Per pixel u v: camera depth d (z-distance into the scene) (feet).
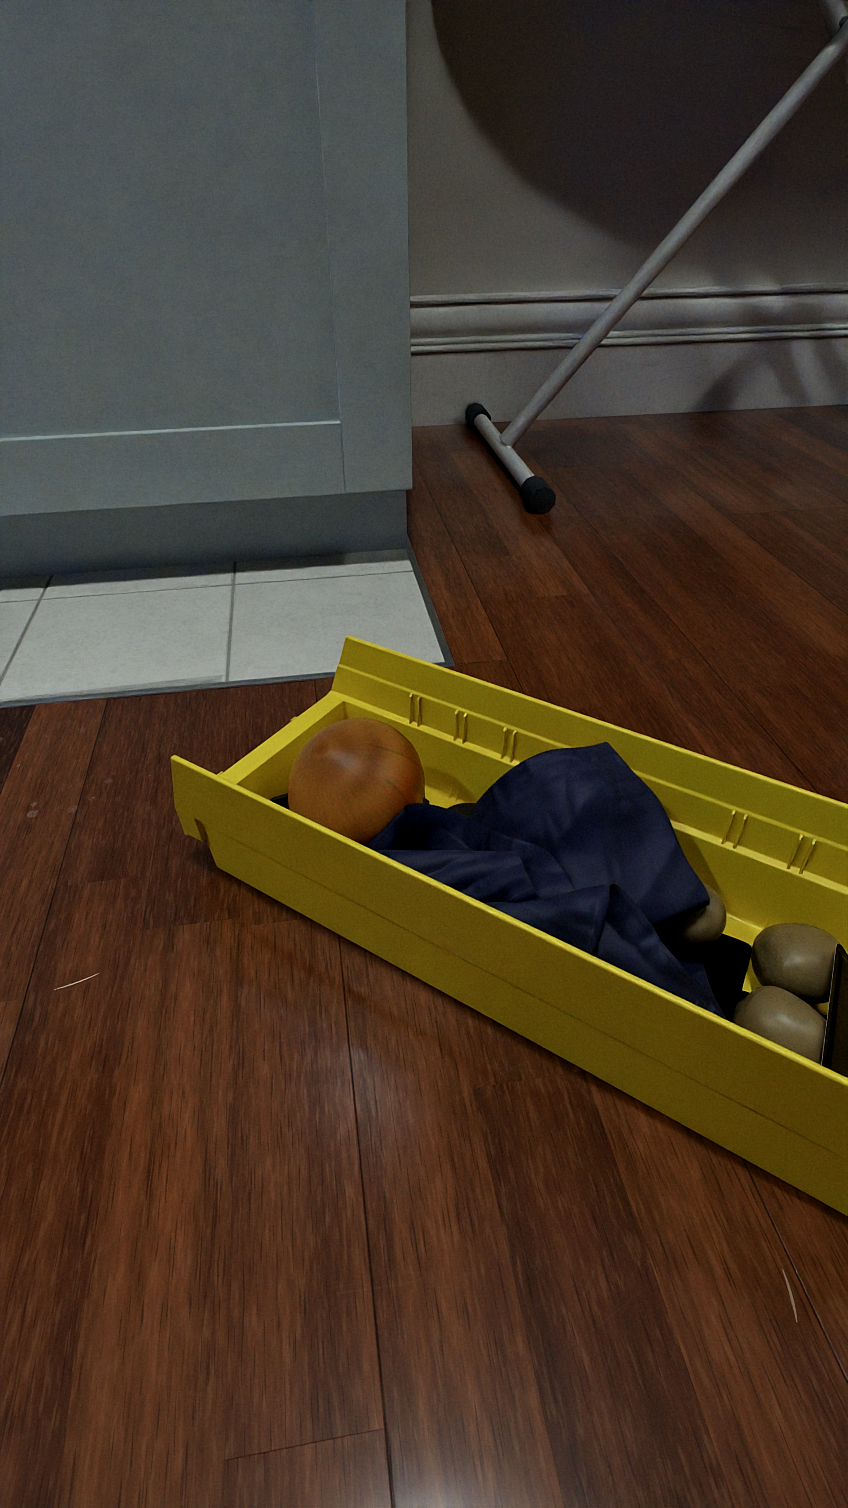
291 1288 1.068
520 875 1.315
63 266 2.122
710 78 3.569
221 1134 1.235
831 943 1.355
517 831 1.432
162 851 1.730
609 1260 1.092
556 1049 1.322
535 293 3.989
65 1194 1.165
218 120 1.982
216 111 1.970
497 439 3.787
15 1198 1.161
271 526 2.855
